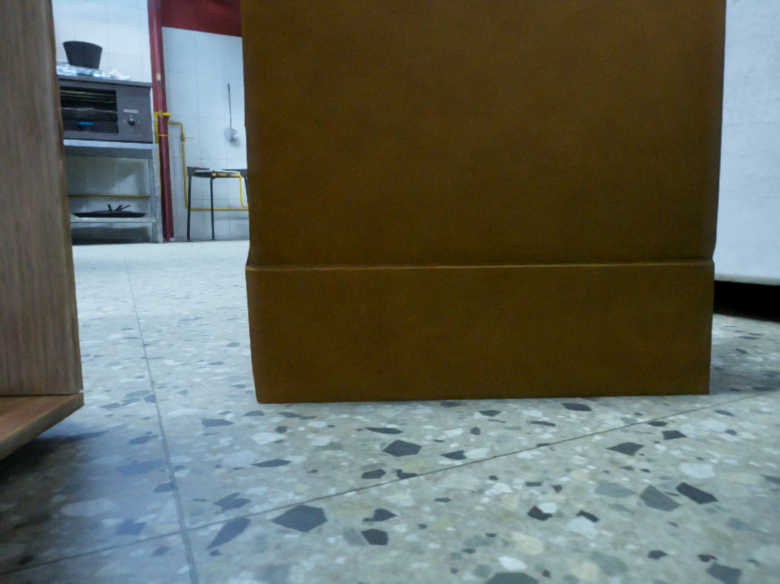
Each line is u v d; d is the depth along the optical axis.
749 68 0.616
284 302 0.358
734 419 0.326
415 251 0.358
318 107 0.347
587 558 0.192
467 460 0.274
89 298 0.934
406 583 0.180
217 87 5.453
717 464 0.266
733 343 0.530
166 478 0.258
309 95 0.346
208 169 4.980
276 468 0.267
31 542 0.206
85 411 0.354
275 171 0.349
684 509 0.224
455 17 0.347
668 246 0.362
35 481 0.256
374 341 0.362
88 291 1.040
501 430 0.313
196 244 3.970
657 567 0.187
